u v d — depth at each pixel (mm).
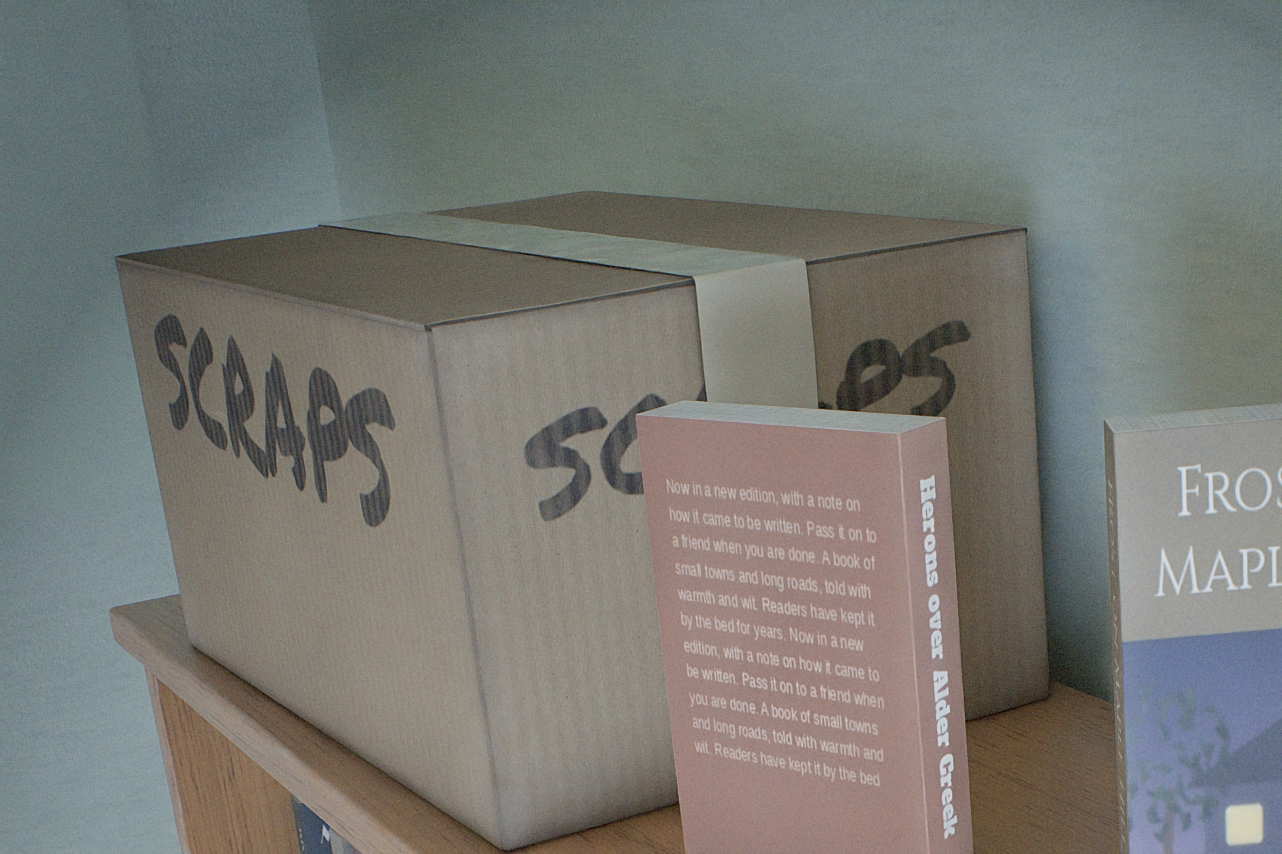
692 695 752
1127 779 676
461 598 827
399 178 1644
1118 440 638
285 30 1718
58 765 1789
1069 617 1031
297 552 978
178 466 1108
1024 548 950
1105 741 924
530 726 850
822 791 729
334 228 1135
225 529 1067
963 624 944
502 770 849
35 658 1757
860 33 1060
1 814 1778
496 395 807
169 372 1079
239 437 1010
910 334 891
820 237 927
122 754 1812
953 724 708
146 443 1753
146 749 1821
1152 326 925
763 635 722
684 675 751
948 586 694
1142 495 644
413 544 854
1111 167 922
